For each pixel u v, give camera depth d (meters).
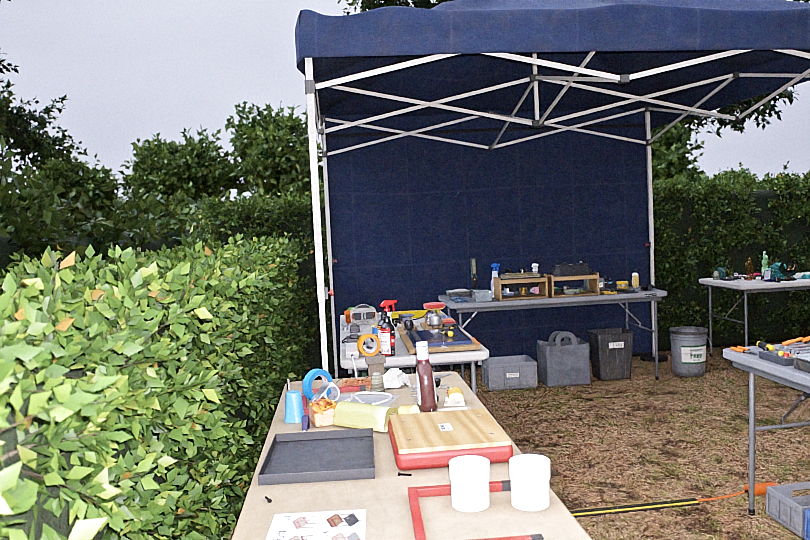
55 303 1.196
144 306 1.472
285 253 4.105
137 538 1.403
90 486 1.151
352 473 1.779
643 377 5.835
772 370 2.712
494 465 1.836
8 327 0.928
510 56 3.224
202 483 2.057
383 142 6.166
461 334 3.726
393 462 1.899
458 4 3.927
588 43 3.214
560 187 6.333
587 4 3.514
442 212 6.251
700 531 2.965
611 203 6.382
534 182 6.309
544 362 5.757
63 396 0.820
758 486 3.313
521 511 1.535
